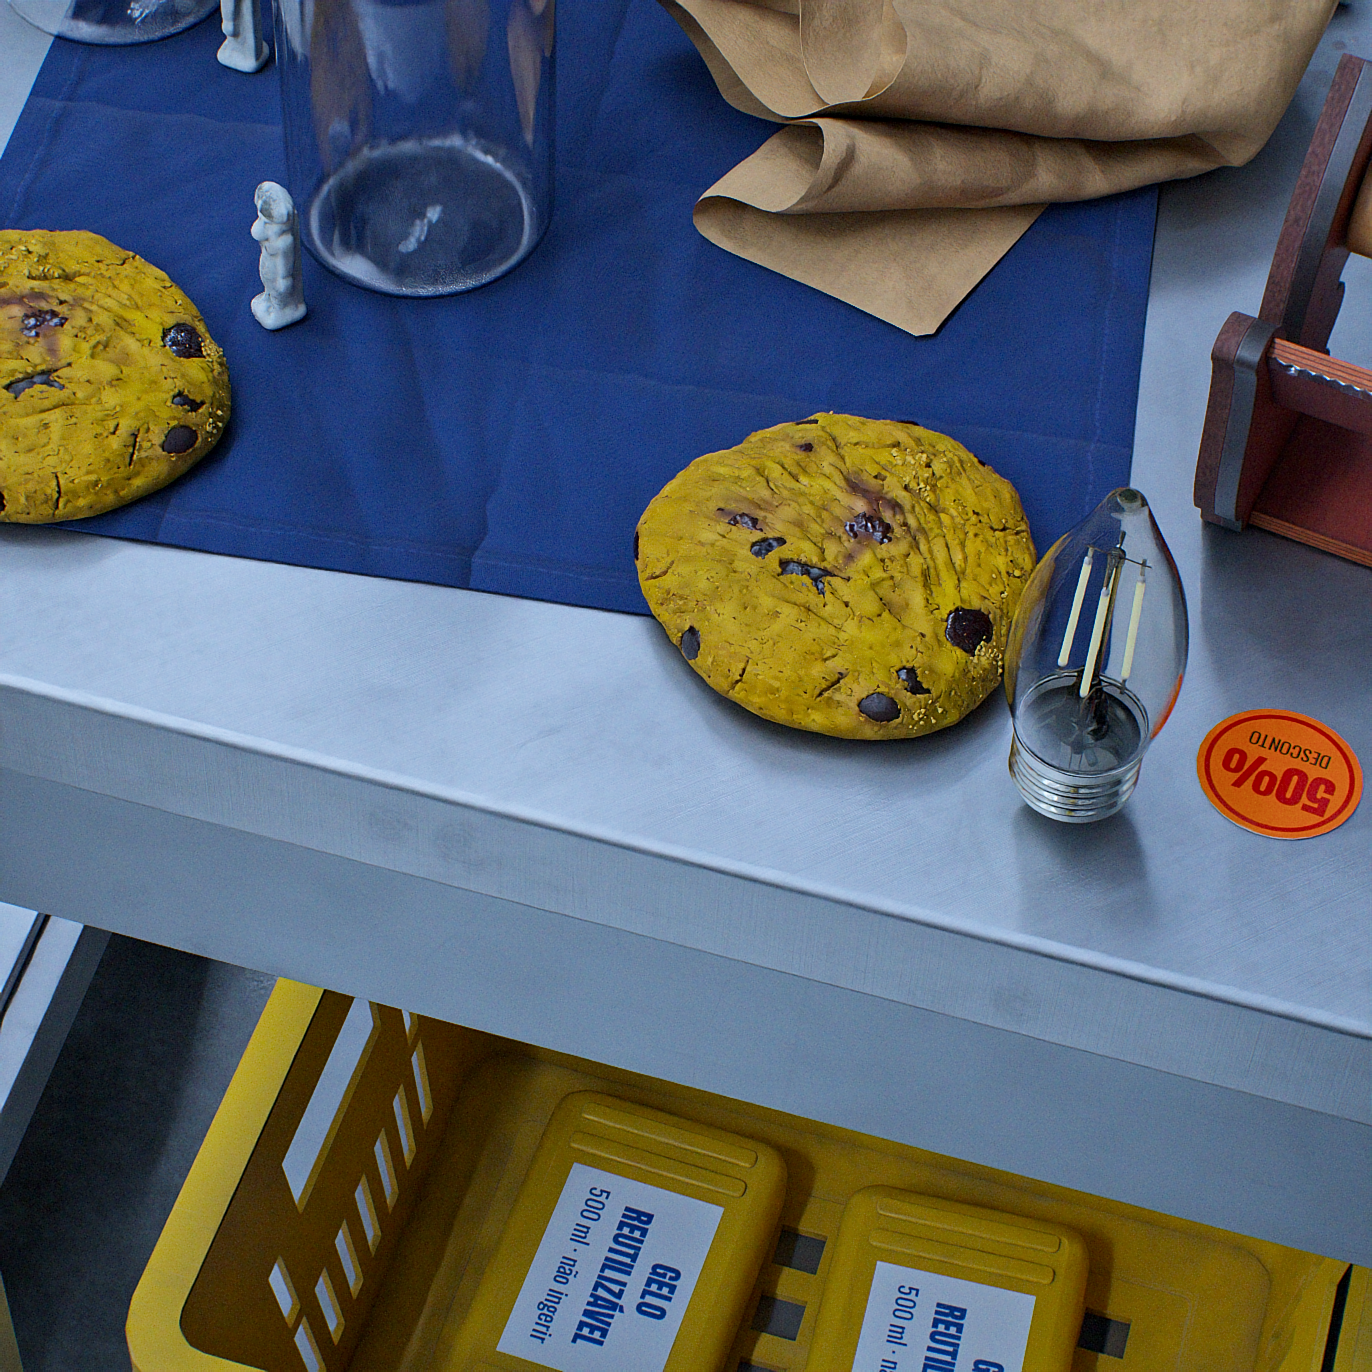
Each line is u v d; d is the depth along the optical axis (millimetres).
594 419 747
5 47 824
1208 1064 673
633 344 763
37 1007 1438
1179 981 657
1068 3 790
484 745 688
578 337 763
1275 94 787
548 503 731
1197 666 709
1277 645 714
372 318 766
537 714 694
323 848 705
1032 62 766
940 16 774
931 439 726
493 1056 1352
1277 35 785
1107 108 771
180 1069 1585
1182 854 677
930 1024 763
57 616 706
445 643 706
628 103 817
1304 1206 773
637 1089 1344
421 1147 1303
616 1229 1265
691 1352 1233
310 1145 1327
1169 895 670
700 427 747
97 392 721
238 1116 1135
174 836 794
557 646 706
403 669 701
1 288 741
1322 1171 761
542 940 782
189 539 720
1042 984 669
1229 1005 657
